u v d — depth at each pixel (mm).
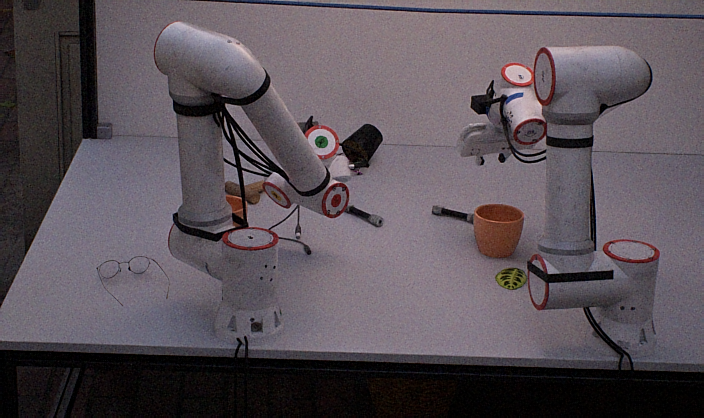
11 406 3095
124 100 4194
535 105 3307
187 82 2932
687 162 4185
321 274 3385
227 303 3046
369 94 4184
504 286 3354
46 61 4925
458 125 4218
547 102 2913
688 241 3643
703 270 3481
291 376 4435
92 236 3545
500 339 3109
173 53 2923
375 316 3191
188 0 4085
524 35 4118
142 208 3722
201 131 2989
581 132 2923
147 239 3539
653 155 4230
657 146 4239
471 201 3845
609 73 2896
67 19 4887
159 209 3719
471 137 3450
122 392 4309
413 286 3342
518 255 3526
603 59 2900
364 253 3506
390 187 3919
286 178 3144
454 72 4159
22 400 4246
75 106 5009
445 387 4108
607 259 3008
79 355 3049
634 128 4219
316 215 3718
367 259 3474
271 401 4290
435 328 3147
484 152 3503
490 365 3044
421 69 4156
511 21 4103
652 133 4225
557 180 2950
